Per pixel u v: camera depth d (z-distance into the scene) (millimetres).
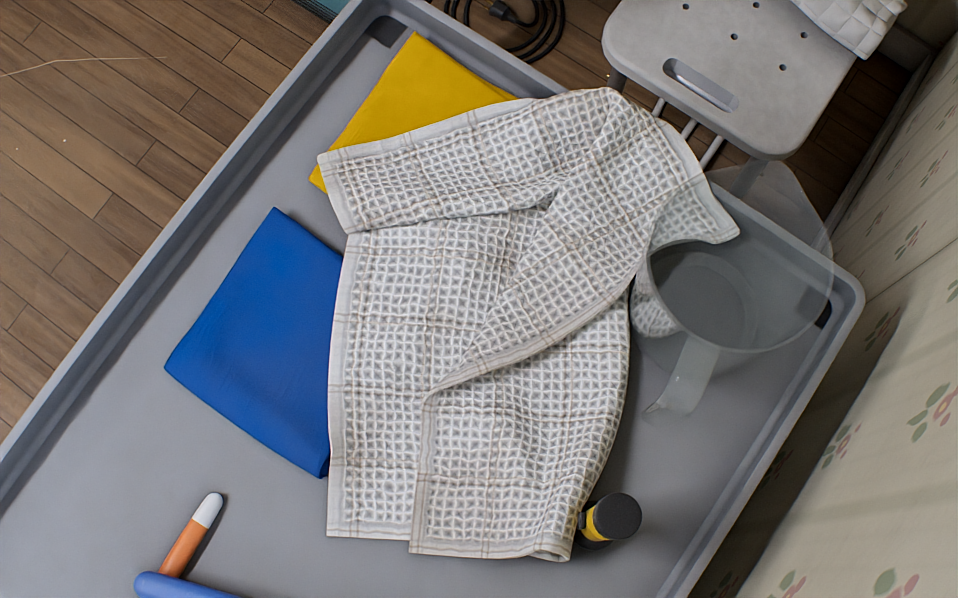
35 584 725
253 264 780
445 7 1758
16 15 1755
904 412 643
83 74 1727
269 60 1736
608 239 781
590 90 783
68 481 744
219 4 1762
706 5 1345
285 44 1744
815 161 1708
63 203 1669
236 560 733
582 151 803
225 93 1721
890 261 999
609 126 765
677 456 757
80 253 1649
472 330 773
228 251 789
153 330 773
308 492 746
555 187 782
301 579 731
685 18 1340
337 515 739
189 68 1731
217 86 1724
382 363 759
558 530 692
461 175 792
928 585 439
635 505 604
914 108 1544
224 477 747
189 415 758
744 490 721
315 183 798
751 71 1323
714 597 815
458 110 813
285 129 814
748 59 1327
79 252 1649
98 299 1631
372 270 777
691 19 1339
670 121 1720
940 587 425
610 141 770
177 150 1694
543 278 771
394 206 772
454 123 808
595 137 793
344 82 825
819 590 580
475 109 809
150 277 771
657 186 783
